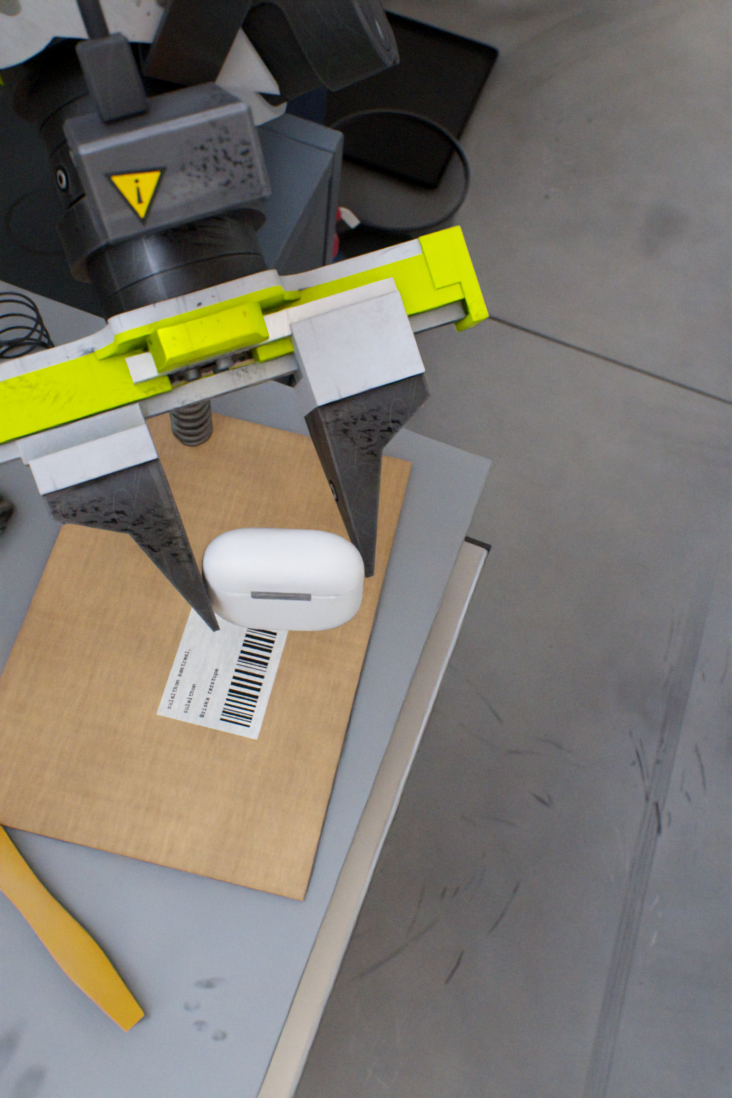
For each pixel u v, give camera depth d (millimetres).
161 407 334
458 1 2259
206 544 533
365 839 543
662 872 1525
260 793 484
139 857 467
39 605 512
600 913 1493
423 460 570
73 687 496
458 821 1528
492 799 1546
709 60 2256
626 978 1459
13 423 321
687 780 1586
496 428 1816
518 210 2028
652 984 1459
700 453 1834
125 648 507
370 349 330
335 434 332
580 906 1494
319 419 332
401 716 572
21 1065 432
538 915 1484
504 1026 1419
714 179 2111
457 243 343
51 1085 430
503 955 1457
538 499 1765
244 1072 439
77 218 311
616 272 1986
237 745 492
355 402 332
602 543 1741
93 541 528
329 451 335
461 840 1517
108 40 237
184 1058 439
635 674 1650
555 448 1810
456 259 343
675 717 1626
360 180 2022
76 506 317
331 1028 1398
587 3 2295
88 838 468
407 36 2194
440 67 2165
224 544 332
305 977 513
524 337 1903
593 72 2207
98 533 530
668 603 1707
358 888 532
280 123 997
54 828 469
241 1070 439
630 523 1762
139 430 318
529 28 2245
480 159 2074
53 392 323
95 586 518
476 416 1822
